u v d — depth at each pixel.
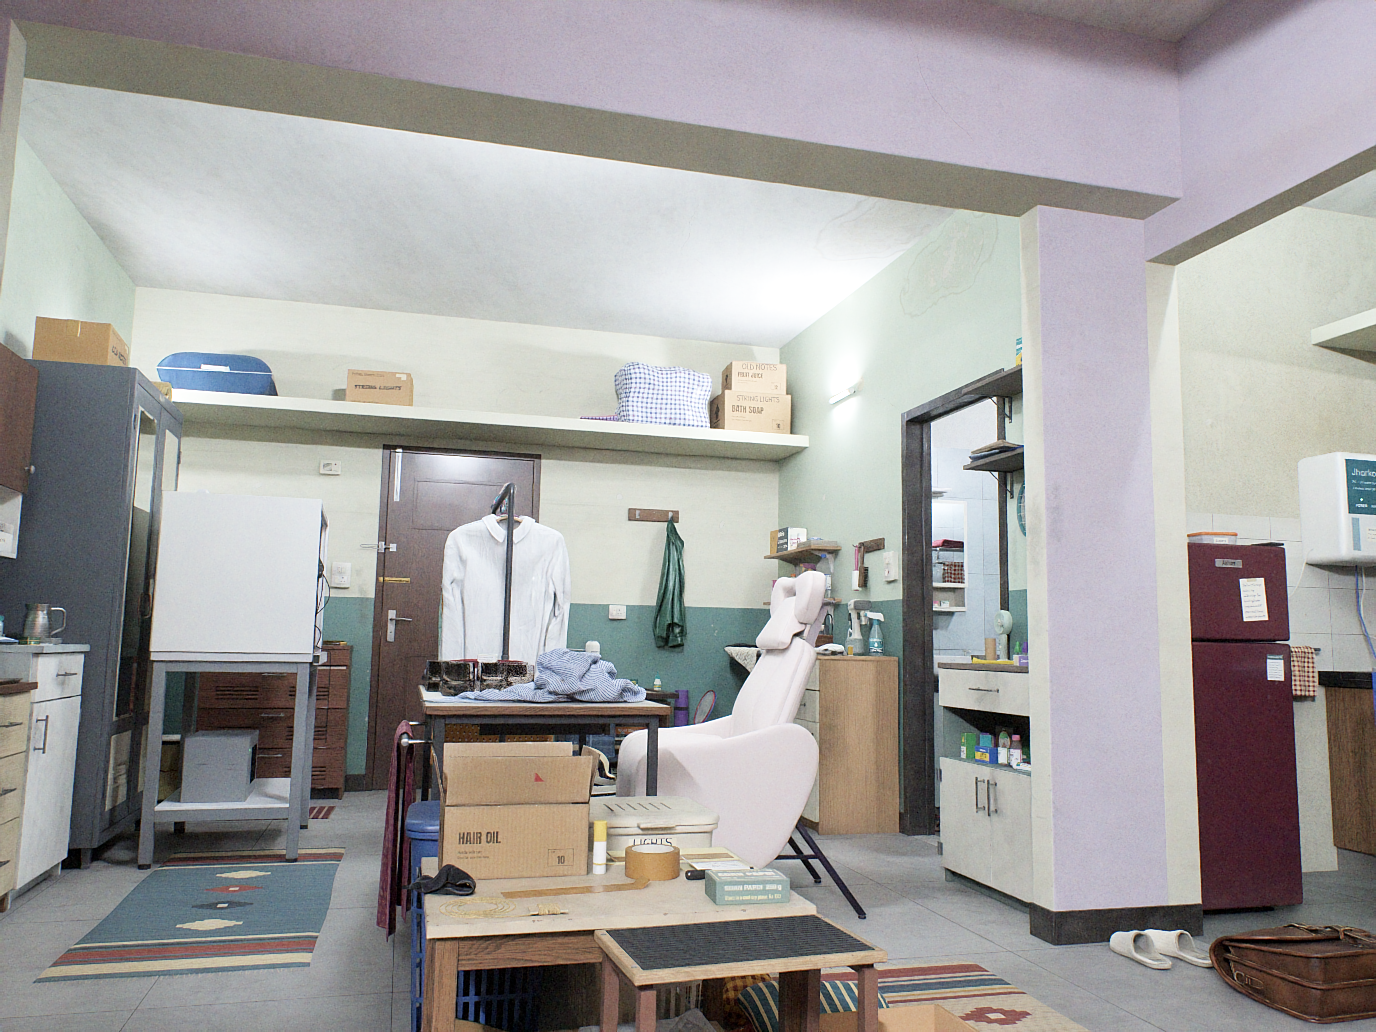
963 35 3.274
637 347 6.920
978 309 4.650
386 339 6.493
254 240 5.398
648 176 4.573
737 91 3.044
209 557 4.180
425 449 6.479
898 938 3.250
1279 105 3.057
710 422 6.814
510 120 2.999
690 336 6.943
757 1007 2.174
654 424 6.419
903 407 5.318
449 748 2.106
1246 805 3.602
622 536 6.750
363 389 5.996
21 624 4.001
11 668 3.473
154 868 4.031
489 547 4.063
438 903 1.722
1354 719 4.330
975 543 6.184
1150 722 3.393
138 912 3.376
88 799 3.994
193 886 3.738
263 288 6.141
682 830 2.323
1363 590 4.569
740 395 6.548
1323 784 4.435
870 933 3.301
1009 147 3.272
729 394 6.531
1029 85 3.319
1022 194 3.425
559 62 2.908
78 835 3.972
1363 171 2.895
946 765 4.064
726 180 4.599
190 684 4.832
